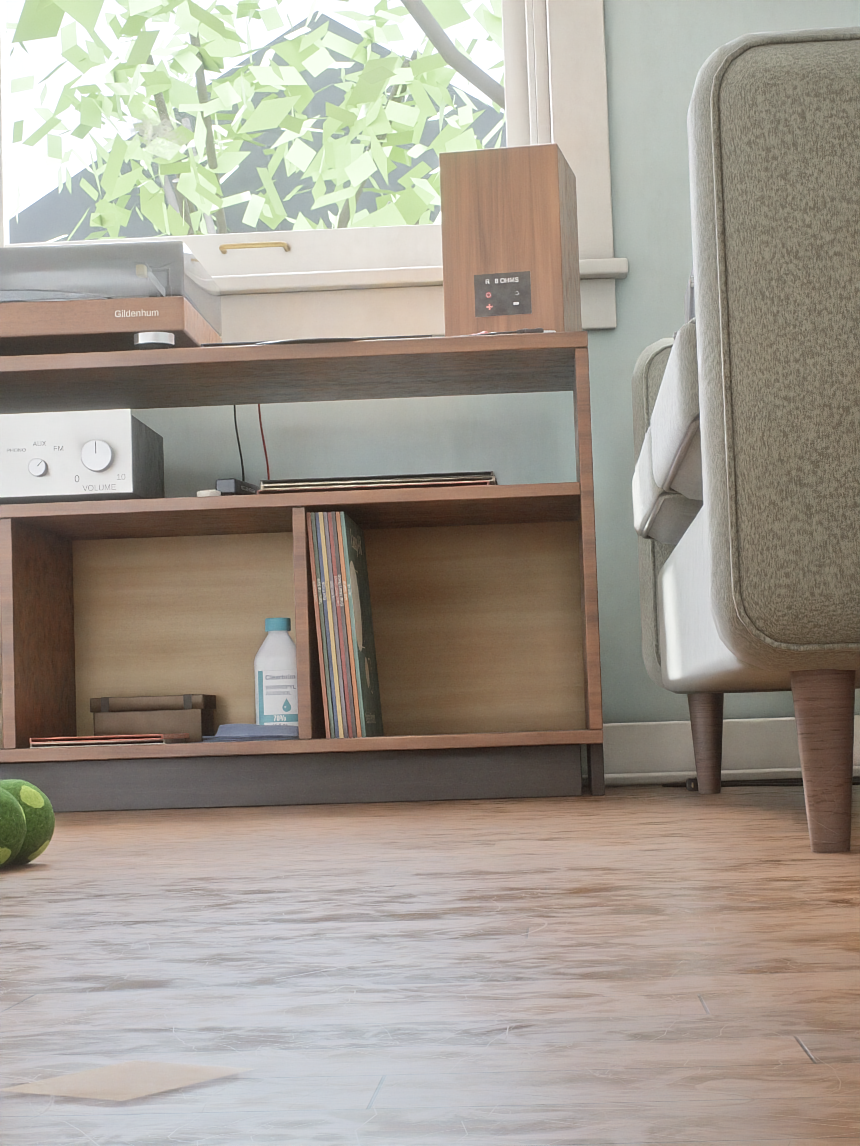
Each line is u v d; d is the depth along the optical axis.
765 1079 0.614
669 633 2.619
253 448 3.467
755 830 1.946
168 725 3.262
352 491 2.999
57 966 0.984
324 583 3.015
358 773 3.009
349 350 3.008
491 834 2.038
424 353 3.004
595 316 3.437
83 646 3.397
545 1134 0.544
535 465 3.441
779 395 1.575
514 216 3.143
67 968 0.974
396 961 0.959
